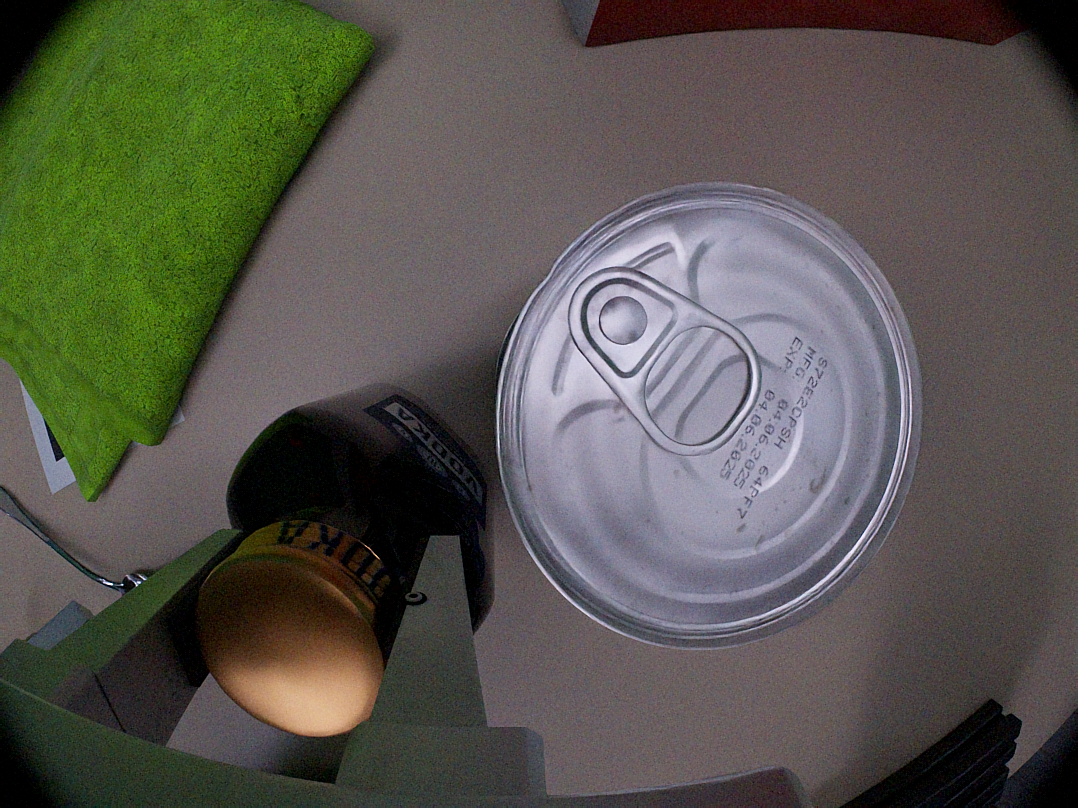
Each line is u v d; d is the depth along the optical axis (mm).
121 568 203
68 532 199
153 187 161
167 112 159
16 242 154
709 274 99
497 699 223
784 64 201
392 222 198
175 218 162
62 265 162
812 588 108
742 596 107
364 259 199
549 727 226
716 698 231
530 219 202
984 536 237
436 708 53
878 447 106
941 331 220
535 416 99
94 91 148
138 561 204
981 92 208
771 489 105
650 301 98
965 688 251
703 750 235
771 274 100
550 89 196
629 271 96
